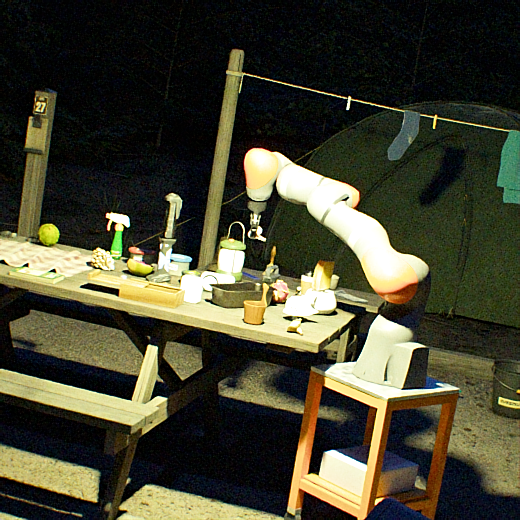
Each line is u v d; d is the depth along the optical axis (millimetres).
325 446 5904
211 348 5438
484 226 9100
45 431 5486
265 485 5279
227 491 5149
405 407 4556
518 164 6975
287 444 5846
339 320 4982
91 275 4805
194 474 5277
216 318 4699
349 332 6953
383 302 7019
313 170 9748
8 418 5566
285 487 5300
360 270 8999
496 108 10041
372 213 9352
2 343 5787
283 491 5250
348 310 5185
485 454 6144
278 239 9707
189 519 4794
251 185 5127
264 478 5367
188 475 5257
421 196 9351
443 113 9923
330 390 6848
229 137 7341
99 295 4762
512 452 6237
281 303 5120
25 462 5070
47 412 4440
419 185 9437
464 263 8998
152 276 5106
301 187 4929
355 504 4617
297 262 9537
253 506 5032
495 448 6263
